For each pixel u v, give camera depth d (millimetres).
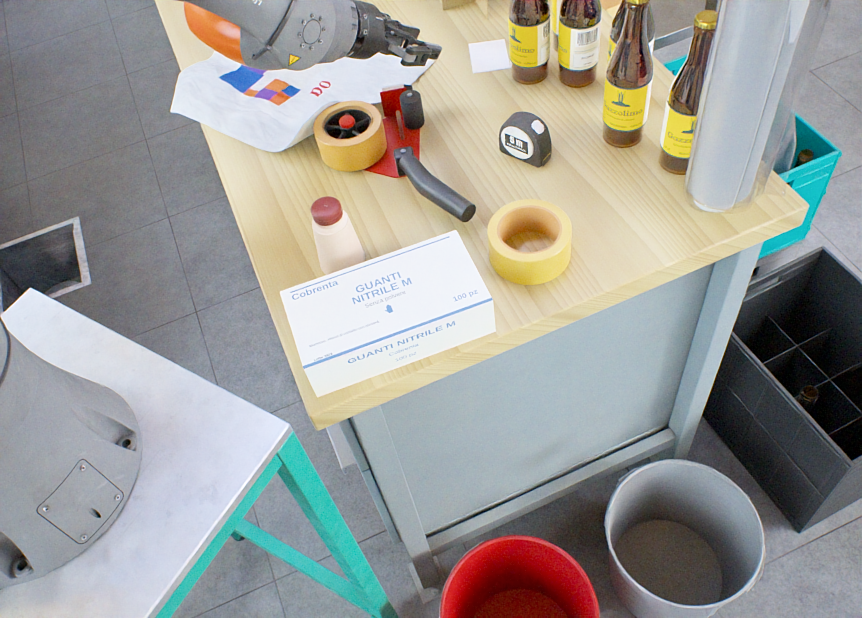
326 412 910
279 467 877
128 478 825
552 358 1179
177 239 2287
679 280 1157
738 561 1462
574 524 1654
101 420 827
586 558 1609
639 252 992
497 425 1273
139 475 841
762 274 1704
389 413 1106
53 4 3153
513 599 1574
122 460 822
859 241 2007
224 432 861
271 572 1666
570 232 962
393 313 897
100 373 928
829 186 2128
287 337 975
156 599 758
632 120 1060
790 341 1671
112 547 795
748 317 1679
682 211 1024
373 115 1125
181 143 2544
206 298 2140
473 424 1236
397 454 1208
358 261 1014
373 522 1706
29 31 3053
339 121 1118
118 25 3007
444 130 1170
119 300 2171
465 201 1022
